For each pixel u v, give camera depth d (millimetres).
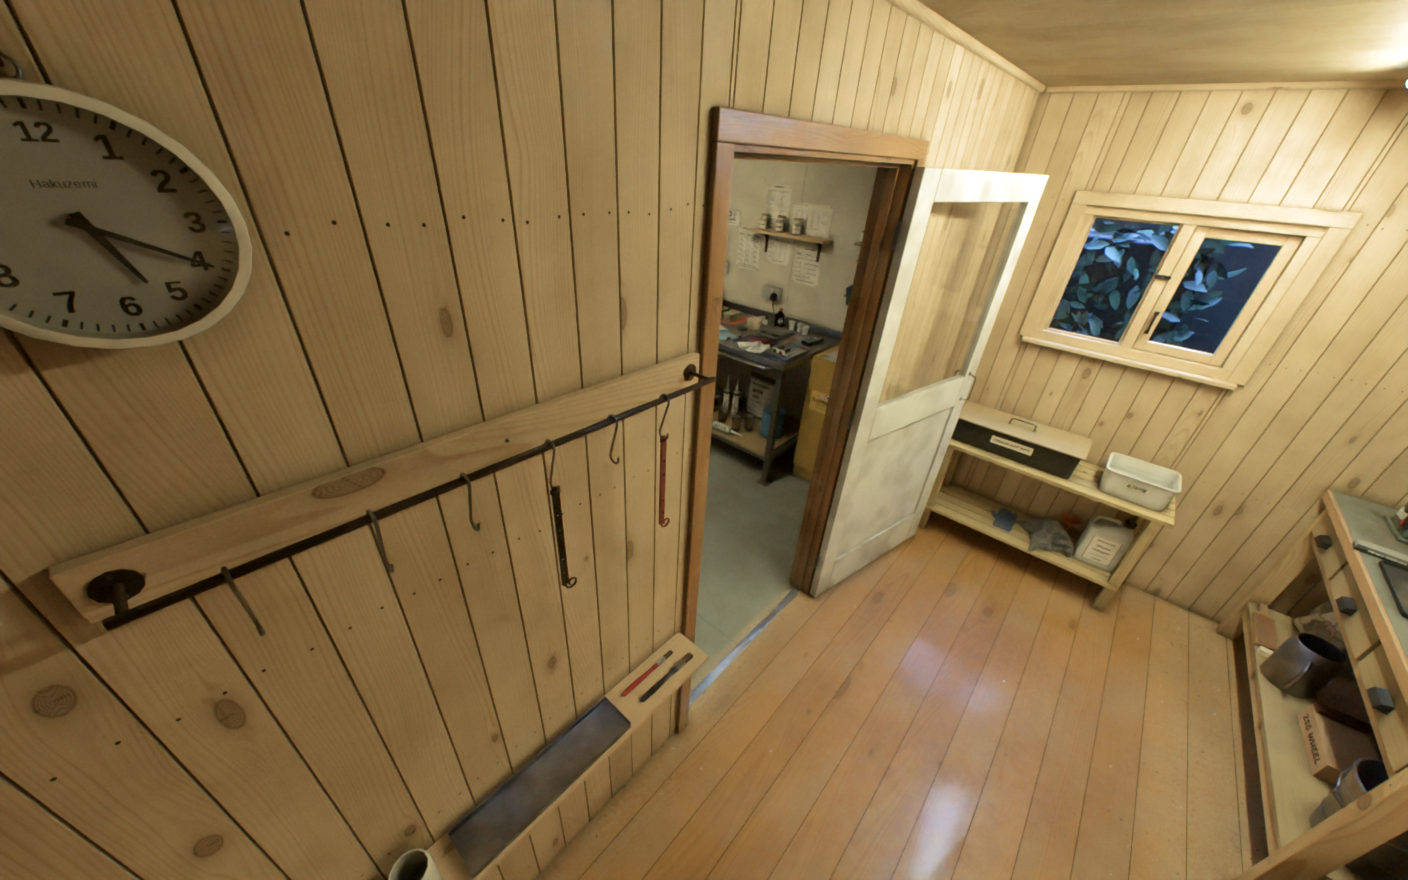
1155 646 2412
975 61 1628
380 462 663
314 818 825
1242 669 2325
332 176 529
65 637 511
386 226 582
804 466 3425
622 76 730
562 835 1537
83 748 557
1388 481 2018
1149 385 2404
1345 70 1597
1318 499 2167
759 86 945
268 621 652
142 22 403
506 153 651
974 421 2703
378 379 640
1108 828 1724
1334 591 1805
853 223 3056
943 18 1323
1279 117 1876
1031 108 2277
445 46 559
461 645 923
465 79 585
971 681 2189
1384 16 1098
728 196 974
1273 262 2031
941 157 1721
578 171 736
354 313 592
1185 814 1776
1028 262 2546
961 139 1794
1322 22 1163
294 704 723
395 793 941
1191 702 2162
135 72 410
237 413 545
